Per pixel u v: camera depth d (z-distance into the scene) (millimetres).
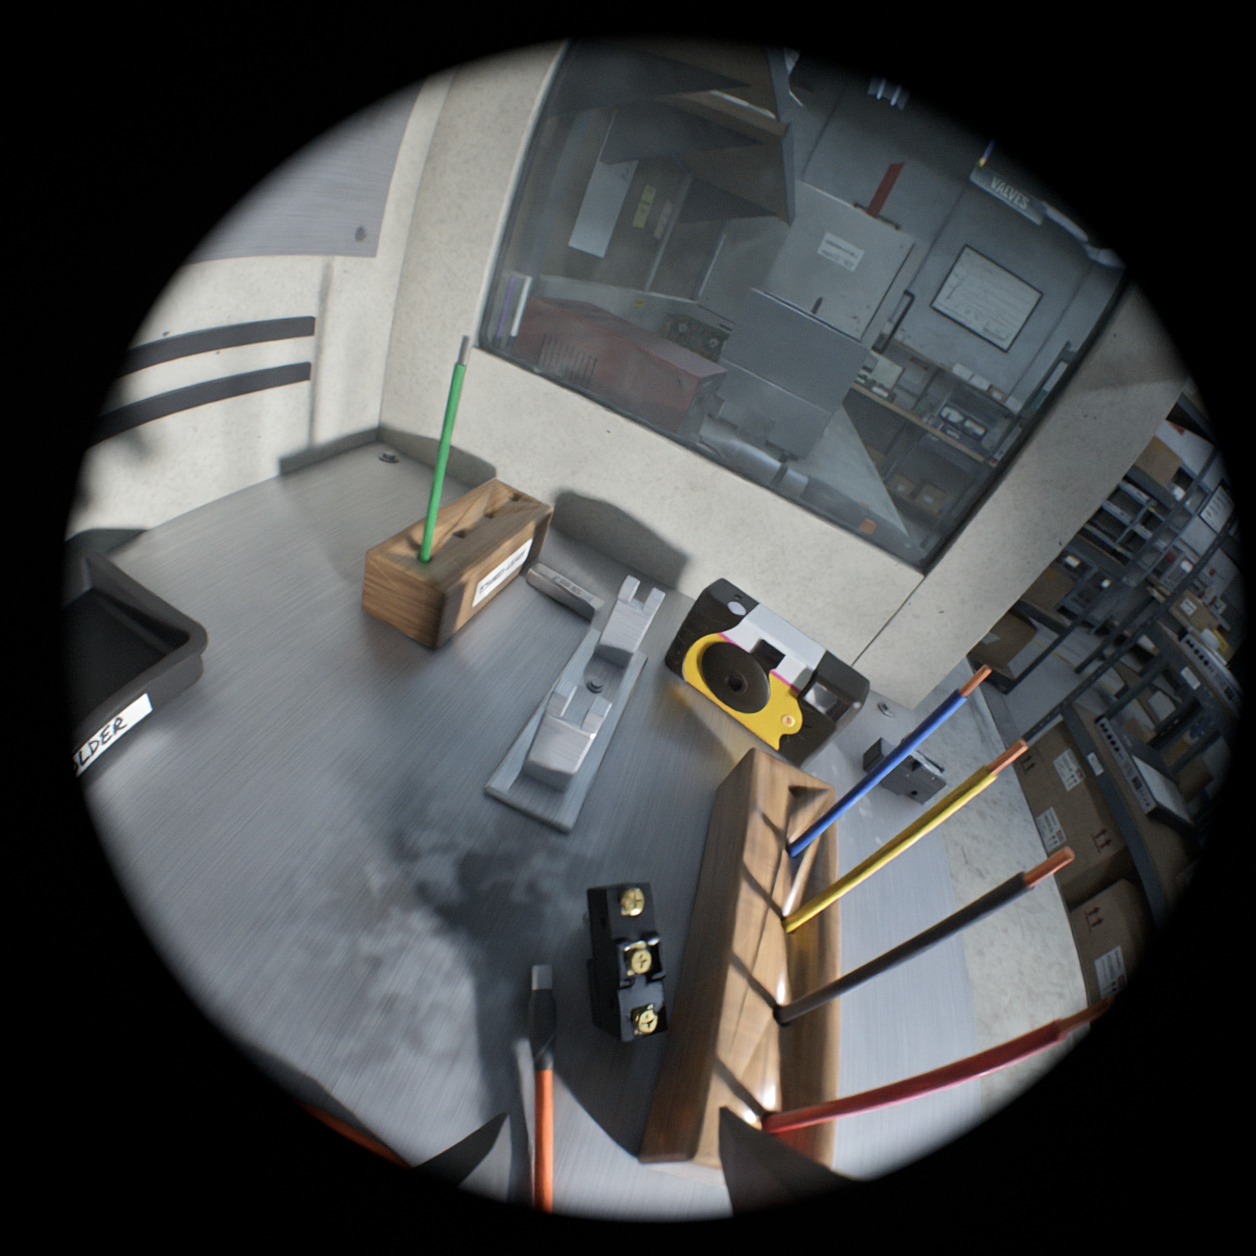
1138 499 4253
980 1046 220
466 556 281
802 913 181
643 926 173
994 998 245
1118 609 5381
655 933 172
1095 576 5215
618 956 161
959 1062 90
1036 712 2871
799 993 169
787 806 235
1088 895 1514
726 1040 149
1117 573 2364
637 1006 160
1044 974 269
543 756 226
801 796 244
